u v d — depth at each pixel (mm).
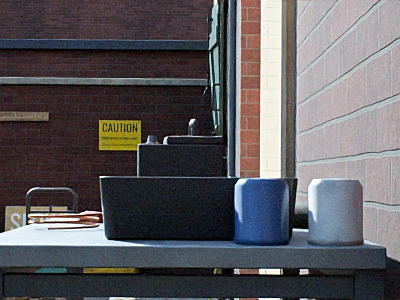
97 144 10023
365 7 1829
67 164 10017
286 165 6335
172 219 1610
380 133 1676
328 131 2302
